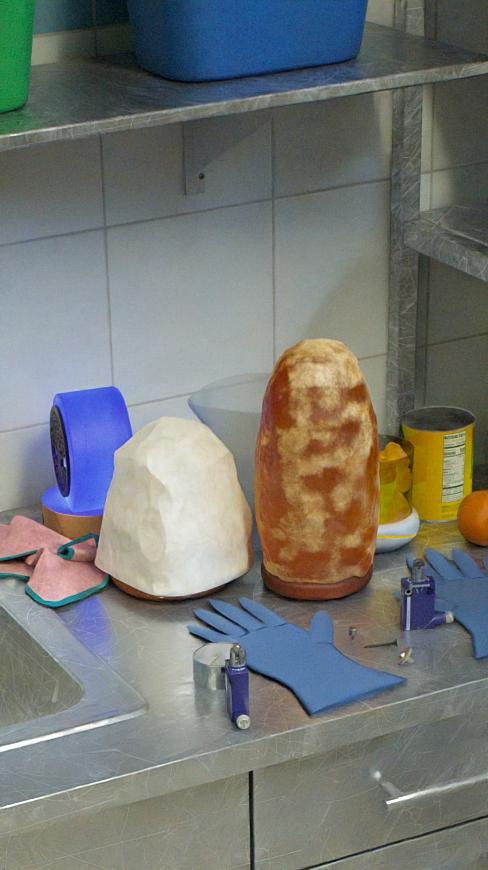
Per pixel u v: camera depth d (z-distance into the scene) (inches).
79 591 81.09
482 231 87.46
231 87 75.27
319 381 75.03
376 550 82.89
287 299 90.34
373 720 72.18
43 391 87.57
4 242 83.83
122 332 87.82
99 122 71.90
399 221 89.73
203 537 78.63
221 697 73.29
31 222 83.92
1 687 82.85
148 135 84.26
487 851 79.54
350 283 91.27
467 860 79.33
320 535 77.47
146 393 89.62
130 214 85.52
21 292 85.12
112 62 80.45
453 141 90.13
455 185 91.18
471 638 76.24
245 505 80.05
